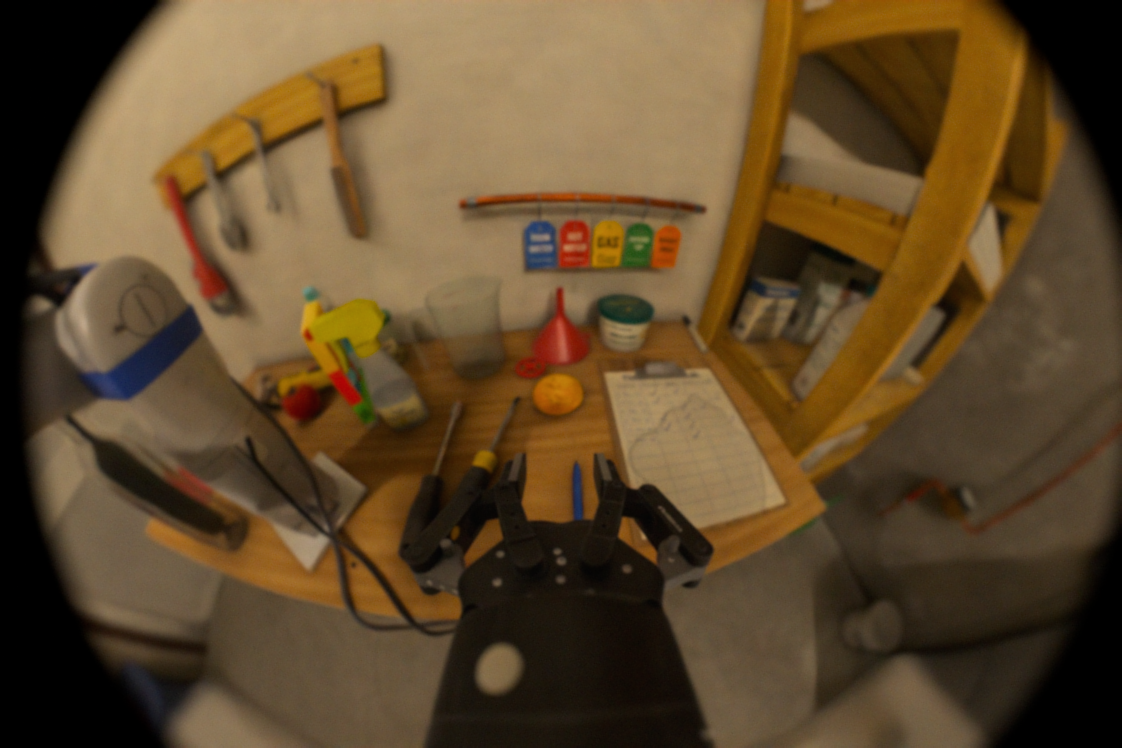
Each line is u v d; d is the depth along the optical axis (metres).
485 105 0.258
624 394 0.402
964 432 0.344
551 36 0.199
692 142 0.335
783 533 0.230
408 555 0.079
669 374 0.439
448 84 0.222
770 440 0.337
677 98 0.280
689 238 0.466
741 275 0.468
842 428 0.348
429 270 0.417
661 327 0.572
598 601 0.052
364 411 0.308
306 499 0.180
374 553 0.200
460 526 0.106
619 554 0.093
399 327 0.477
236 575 0.116
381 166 0.275
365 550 0.200
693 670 0.547
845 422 0.358
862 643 0.391
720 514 0.255
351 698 0.331
